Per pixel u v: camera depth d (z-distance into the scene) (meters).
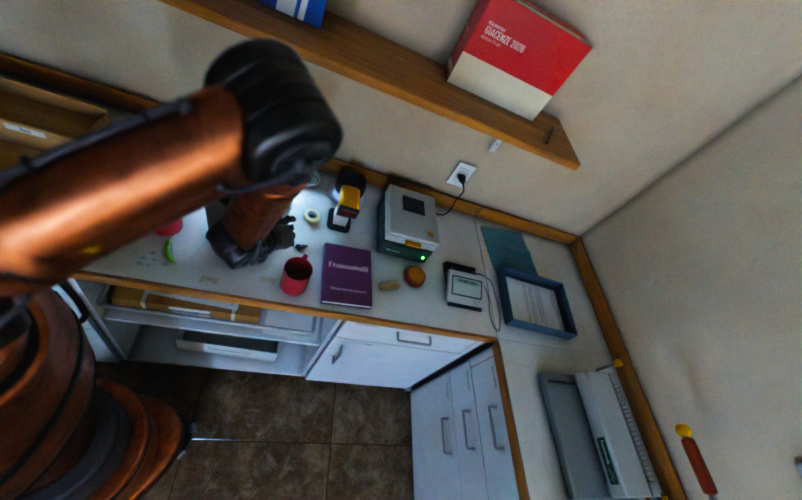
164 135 0.253
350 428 1.738
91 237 0.260
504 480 1.094
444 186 1.473
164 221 0.296
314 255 1.137
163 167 0.254
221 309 1.225
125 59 1.020
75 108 0.996
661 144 1.319
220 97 0.263
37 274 0.255
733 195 1.206
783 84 1.132
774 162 1.121
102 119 0.995
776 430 0.990
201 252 0.987
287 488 1.503
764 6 0.945
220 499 1.394
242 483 1.449
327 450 1.644
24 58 1.011
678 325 1.279
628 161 1.384
